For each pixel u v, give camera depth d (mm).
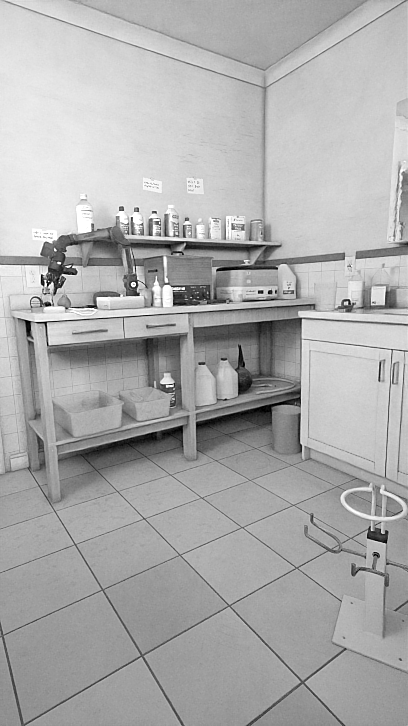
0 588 1440
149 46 2468
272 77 2893
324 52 2548
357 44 2369
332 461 2285
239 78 2838
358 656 1148
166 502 1962
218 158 2839
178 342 2859
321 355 2177
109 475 2260
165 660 1147
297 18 2351
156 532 1727
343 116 2487
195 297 2389
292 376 3080
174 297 2332
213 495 2015
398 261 2305
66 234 2247
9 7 2074
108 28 2325
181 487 2103
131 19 2318
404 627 1233
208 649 1177
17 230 2213
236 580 1439
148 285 2462
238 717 998
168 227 2560
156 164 2596
